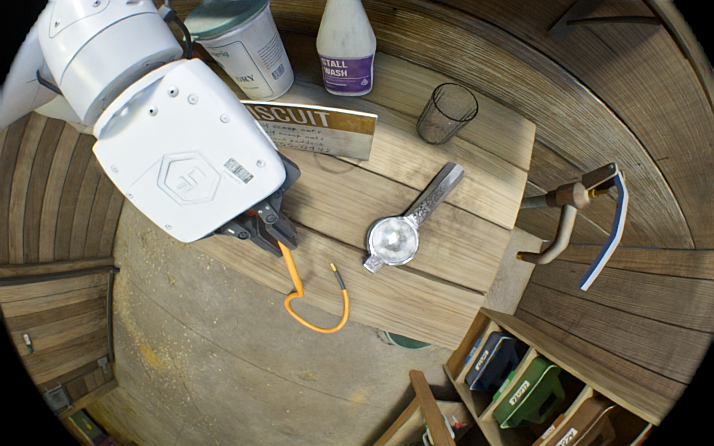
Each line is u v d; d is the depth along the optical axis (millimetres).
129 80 64
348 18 184
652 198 270
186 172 99
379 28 303
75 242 743
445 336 313
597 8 89
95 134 60
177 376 1043
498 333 897
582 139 311
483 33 232
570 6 114
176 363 1057
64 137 514
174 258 1142
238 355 1090
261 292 1138
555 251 369
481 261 325
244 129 104
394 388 1087
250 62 235
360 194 333
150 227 1157
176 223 114
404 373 1099
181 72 72
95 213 901
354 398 1075
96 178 851
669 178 186
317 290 318
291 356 1101
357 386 1086
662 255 356
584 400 281
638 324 350
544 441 267
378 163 338
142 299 1101
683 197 170
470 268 324
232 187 118
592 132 277
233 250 321
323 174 335
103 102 58
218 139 99
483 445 613
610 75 157
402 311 317
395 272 323
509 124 350
